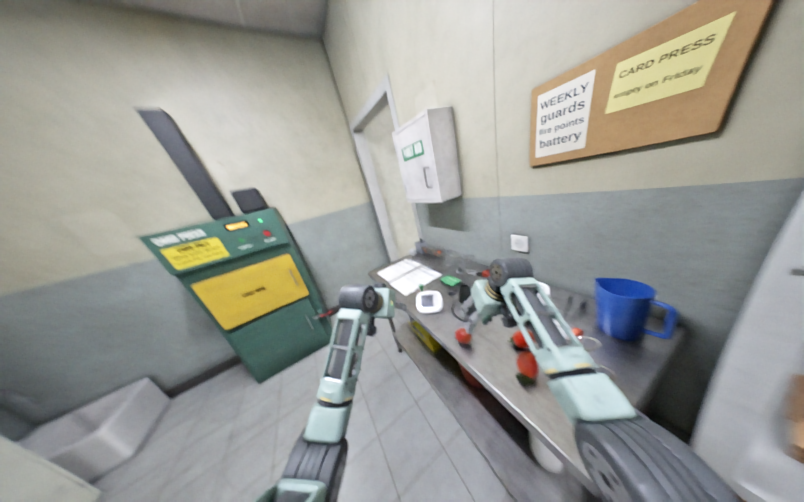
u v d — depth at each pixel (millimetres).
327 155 2278
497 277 468
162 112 1450
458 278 1212
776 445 408
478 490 1038
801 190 479
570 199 782
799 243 249
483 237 1217
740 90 486
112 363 1845
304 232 2319
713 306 621
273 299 1801
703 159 542
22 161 1485
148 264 1804
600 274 797
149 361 1943
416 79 1208
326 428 378
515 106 823
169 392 2056
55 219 1573
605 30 593
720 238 567
